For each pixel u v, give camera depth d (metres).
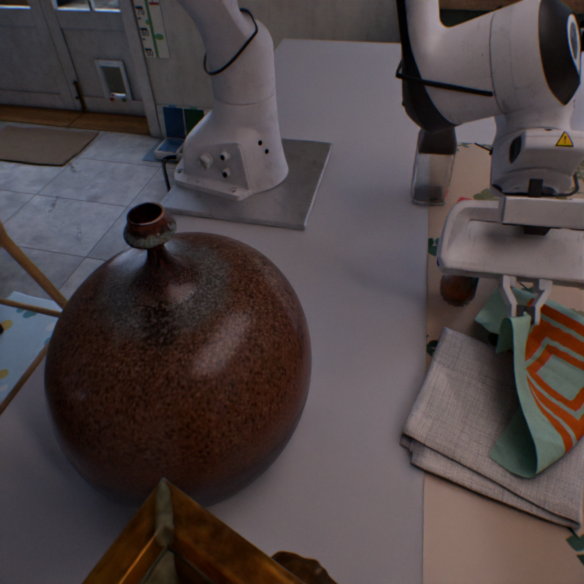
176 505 0.153
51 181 2.581
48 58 3.051
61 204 2.408
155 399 0.335
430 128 0.519
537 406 0.452
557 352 0.527
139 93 3.056
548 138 0.436
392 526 0.411
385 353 0.550
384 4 2.158
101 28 2.827
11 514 0.430
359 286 0.634
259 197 0.783
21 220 2.314
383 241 0.703
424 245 0.693
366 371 0.532
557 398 0.478
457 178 0.823
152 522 0.149
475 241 0.501
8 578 0.392
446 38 0.473
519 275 0.488
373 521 0.415
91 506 0.433
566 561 0.385
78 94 3.147
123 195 2.450
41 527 0.421
